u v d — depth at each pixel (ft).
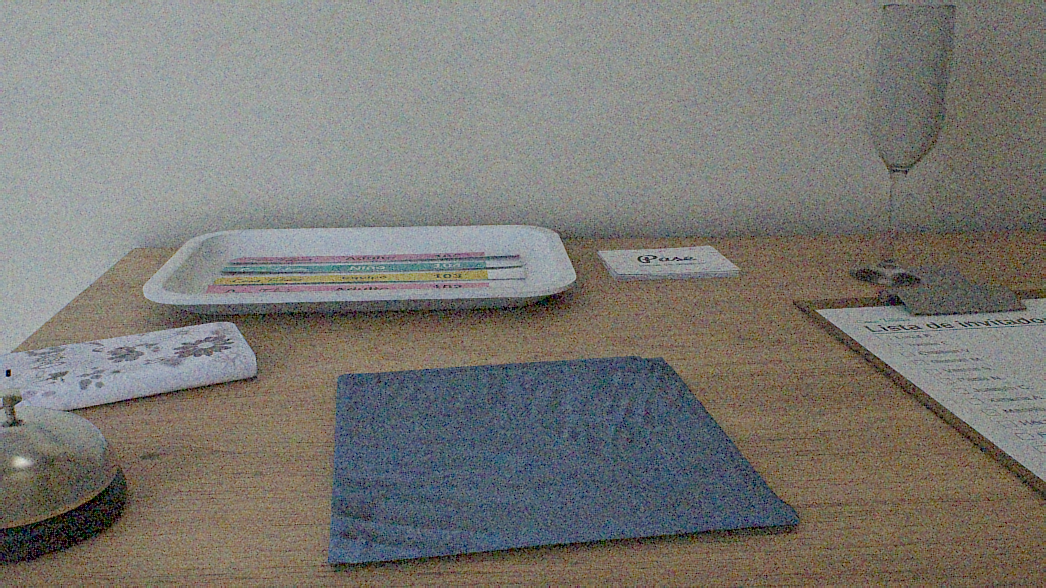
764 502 1.439
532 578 1.291
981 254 2.831
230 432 1.710
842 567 1.315
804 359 2.041
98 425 1.737
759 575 1.297
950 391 1.854
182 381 1.861
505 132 2.920
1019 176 3.089
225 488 1.520
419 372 1.948
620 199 3.013
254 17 2.762
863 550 1.355
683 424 1.703
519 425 1.699
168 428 1.725
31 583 1.280
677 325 2.244
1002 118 3.024
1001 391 1.854
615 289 2.507
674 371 1.953
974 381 1.901
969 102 3.000
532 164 2.957
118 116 2.820
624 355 2.063
